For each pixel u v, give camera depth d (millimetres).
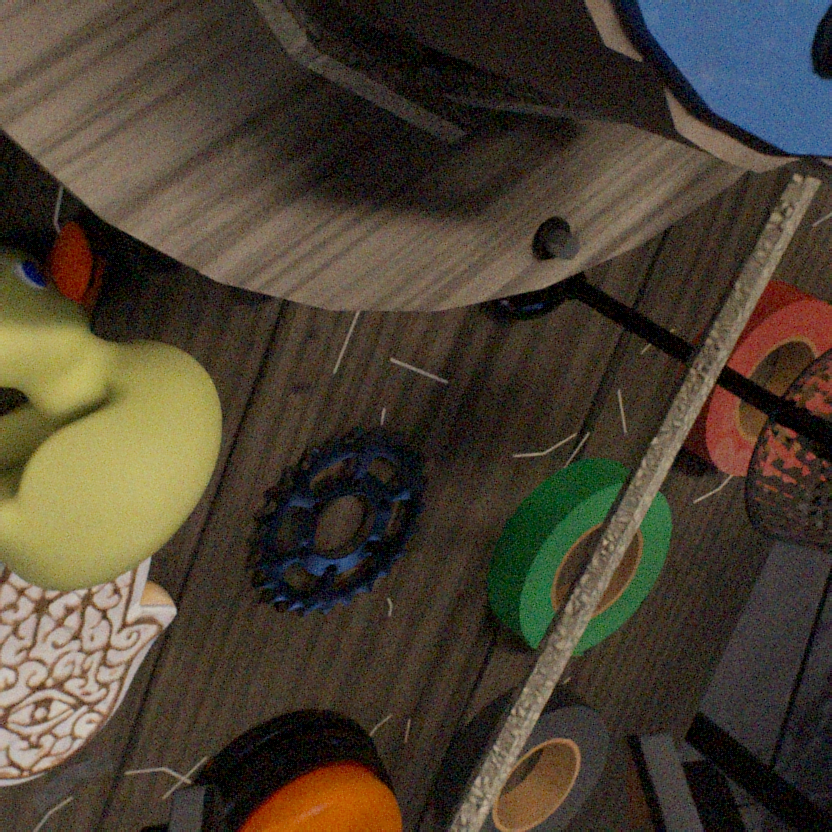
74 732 521
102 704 524
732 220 620
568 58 269
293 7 292
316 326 520
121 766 561
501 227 374
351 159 340
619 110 269
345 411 544
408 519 579
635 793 261
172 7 299
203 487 439
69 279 429
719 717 2438
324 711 600
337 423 545
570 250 380
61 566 425
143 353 440
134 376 431
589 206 389
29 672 499
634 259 597
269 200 332
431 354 556
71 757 525
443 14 290
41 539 421
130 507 420
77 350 426
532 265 386
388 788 597
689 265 617
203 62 308
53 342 420
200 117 313
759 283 390
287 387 524
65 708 515
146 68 302
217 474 523
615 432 636
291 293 346
